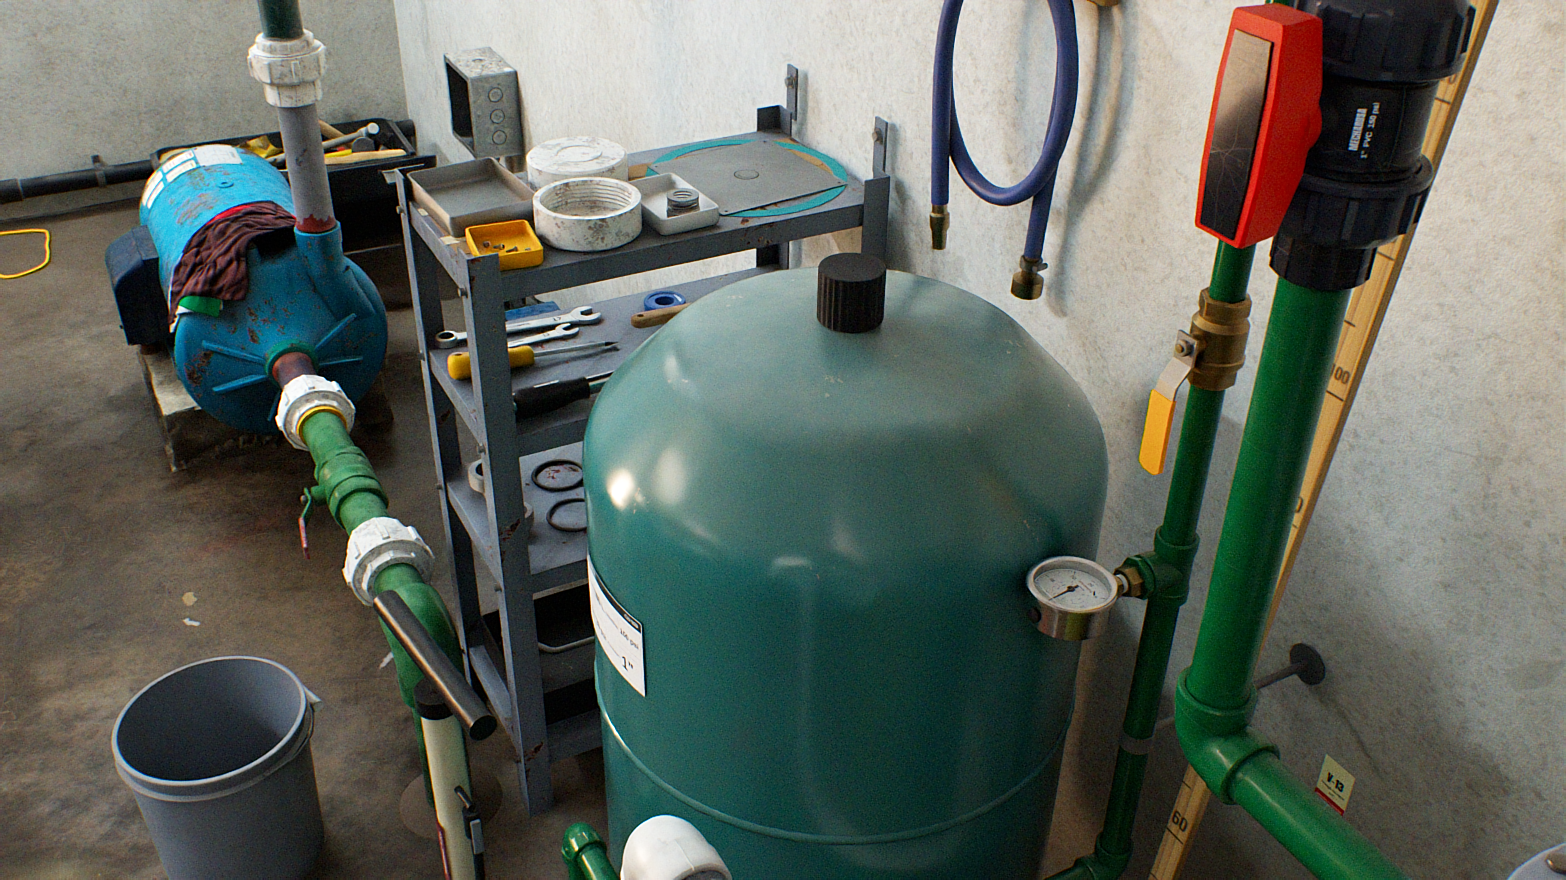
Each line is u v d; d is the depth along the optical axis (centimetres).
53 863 183.8
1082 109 136.7
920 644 105.7
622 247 157.2
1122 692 154.3
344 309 242.1
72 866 183.4
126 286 261.1
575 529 179.2
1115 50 130.5
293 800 175.1
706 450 107.0
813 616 103.8
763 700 109.3
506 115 296.5
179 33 352.2
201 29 354.1
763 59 193.5
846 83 175.2
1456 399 106.4
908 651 105.9
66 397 282.5
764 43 192.0
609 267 156.3
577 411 165.9
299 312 238.3
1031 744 119.6
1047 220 142.1
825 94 180.6
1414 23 54.2
